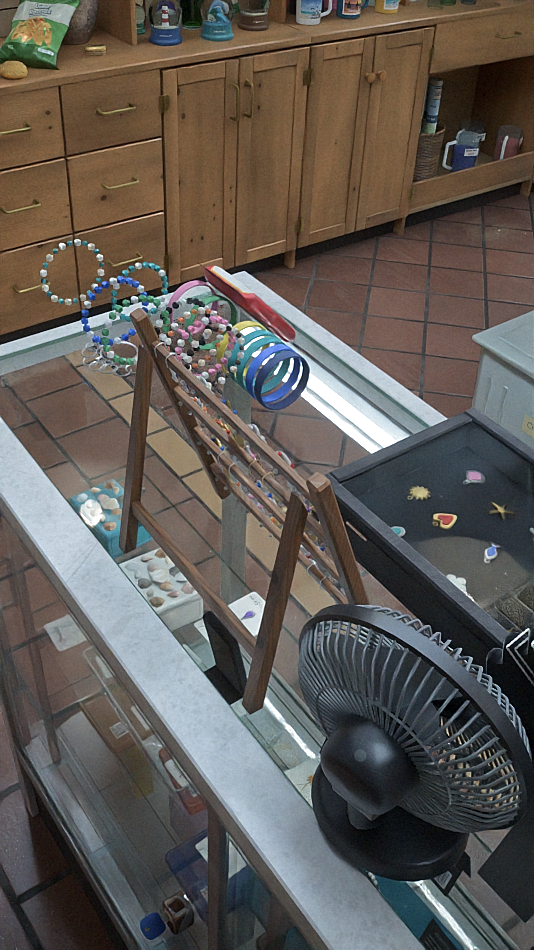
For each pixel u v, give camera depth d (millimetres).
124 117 2546
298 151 2979
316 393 1159
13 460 934
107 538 1109
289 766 1475
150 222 2796
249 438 647
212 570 2144
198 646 1686
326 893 607
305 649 580
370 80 2952
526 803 522
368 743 534
